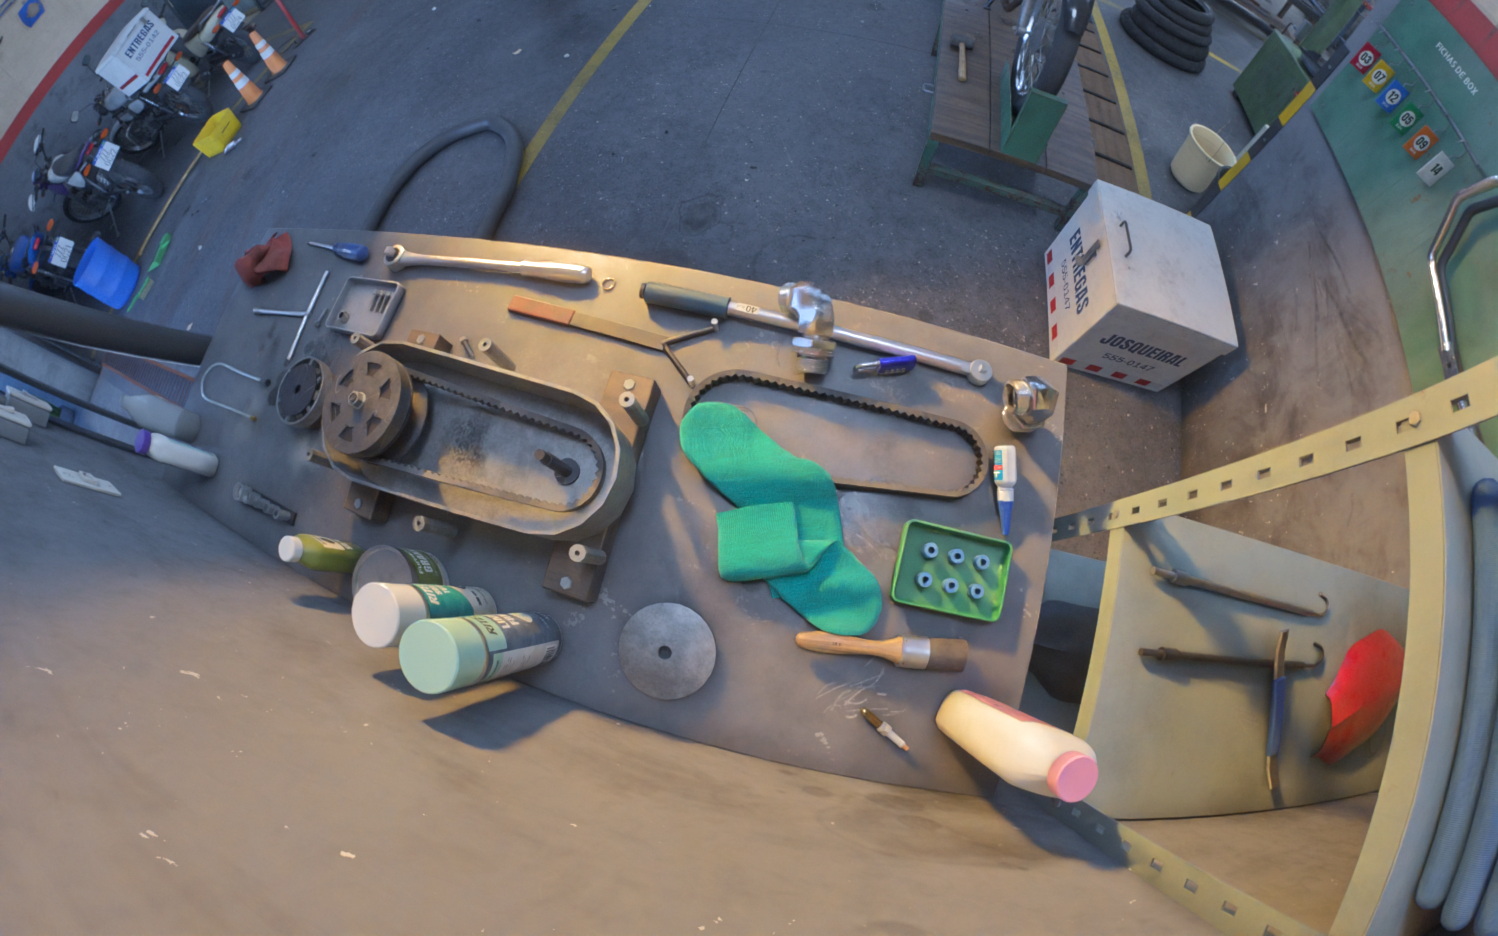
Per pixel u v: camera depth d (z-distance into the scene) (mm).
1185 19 1875
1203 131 1692
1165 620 518
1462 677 121
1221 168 1560
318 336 699
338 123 2050
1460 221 380
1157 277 1235
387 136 1975
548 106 1957
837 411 657
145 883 65
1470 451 157
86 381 1617
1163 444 1556
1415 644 150
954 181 1720
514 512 577
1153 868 300
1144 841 328
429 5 2358
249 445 653
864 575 595
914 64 2015
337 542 564
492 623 446
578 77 2006
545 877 225
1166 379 1504
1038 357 676
